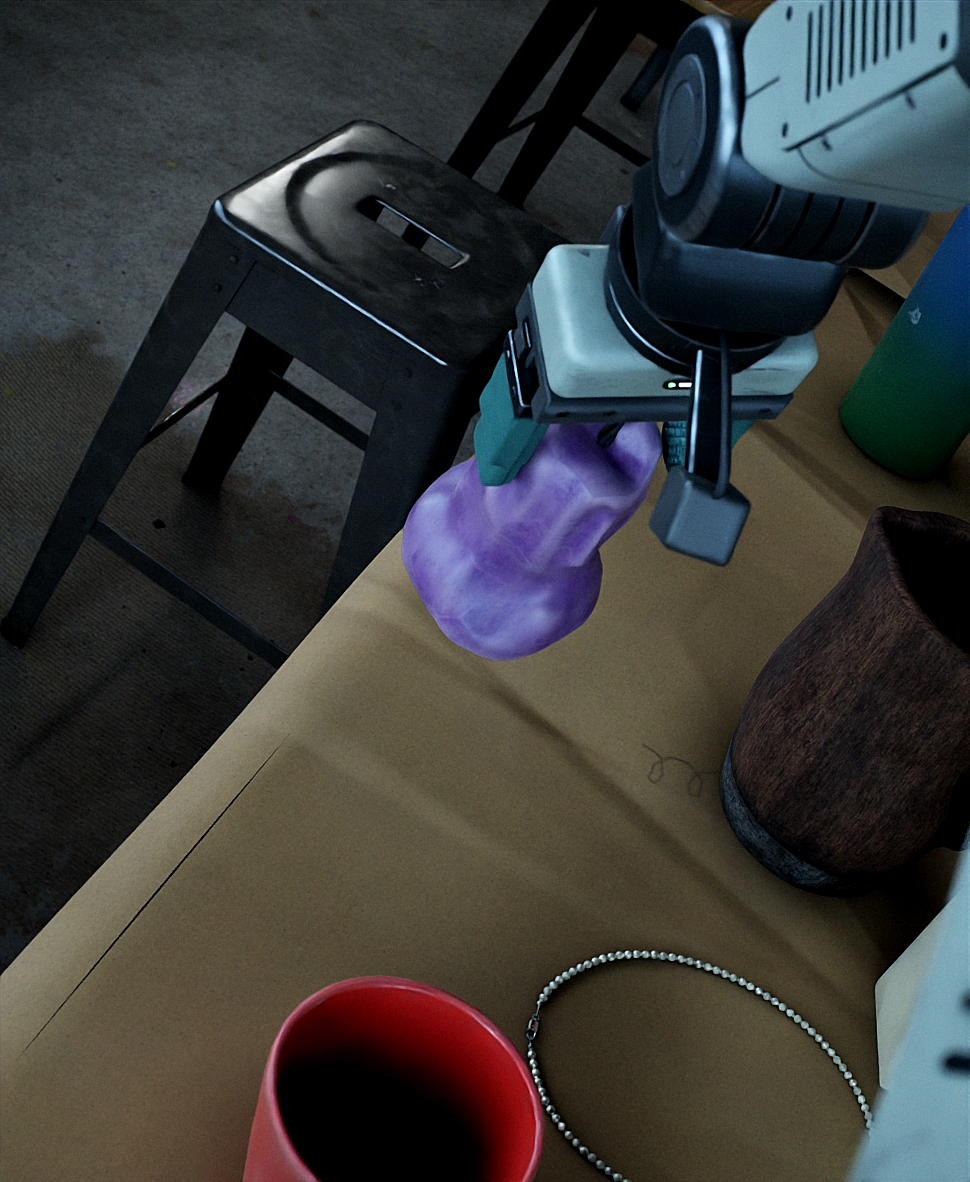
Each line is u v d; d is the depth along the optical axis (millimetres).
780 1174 799
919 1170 185
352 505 1757
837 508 1181
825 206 522
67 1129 689
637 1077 810
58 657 2046
